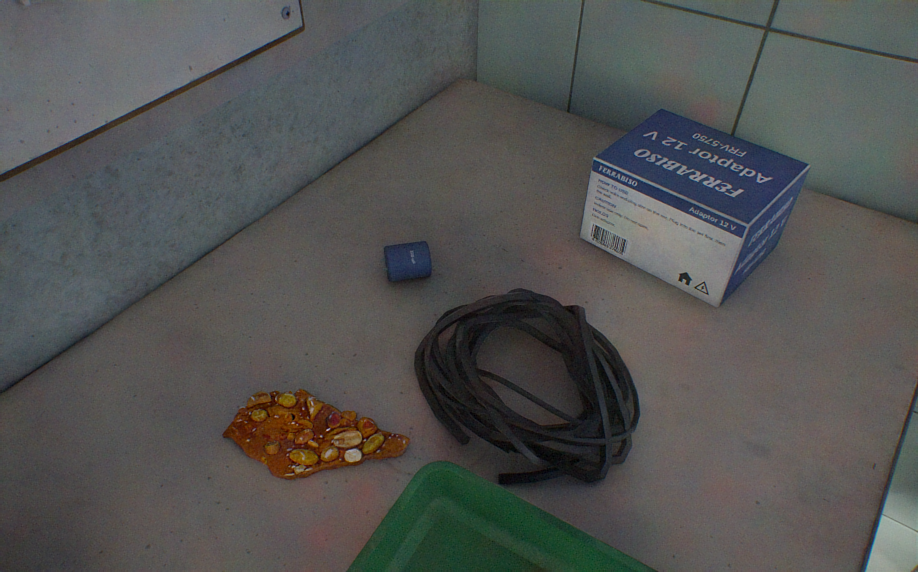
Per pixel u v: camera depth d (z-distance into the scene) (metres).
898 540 0.781
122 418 0.419
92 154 0.421
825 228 0.542
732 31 0.571
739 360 0.450
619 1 0.609
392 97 0.636
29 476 0.393
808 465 0.397
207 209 0.509
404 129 0.642
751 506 0.379
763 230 0.466
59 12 0.322
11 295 0.416
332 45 0.547
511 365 0.446
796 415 0.421
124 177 0.444
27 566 0.358
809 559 0.360
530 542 0.357
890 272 0.507
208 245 0.524
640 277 0.504
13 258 0.408
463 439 0.389
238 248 0.525
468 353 0.409
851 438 0.410
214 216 0.517
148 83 0.370
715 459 0.399
